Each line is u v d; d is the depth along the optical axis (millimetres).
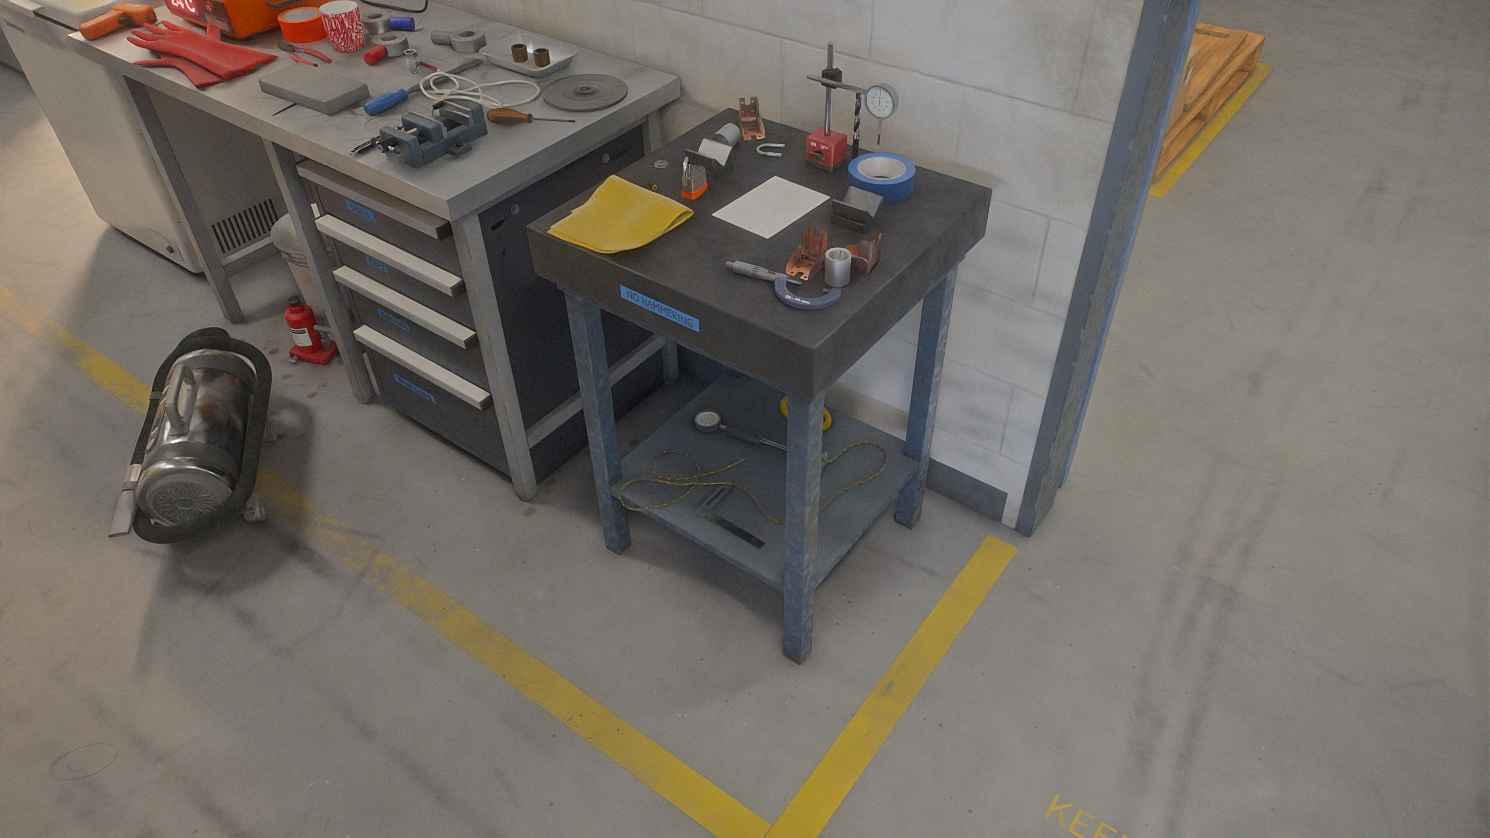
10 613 2194
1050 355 1997
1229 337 2860
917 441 2153
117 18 2424
